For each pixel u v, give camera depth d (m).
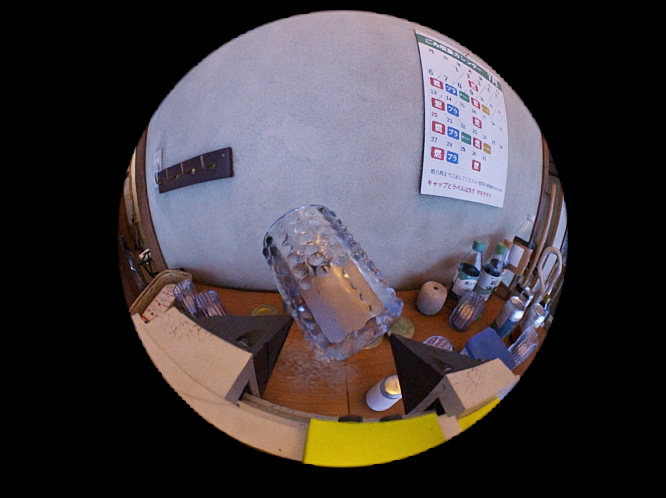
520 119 0.241
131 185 1.164
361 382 0.243
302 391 0.218
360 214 0.397
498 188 0.366
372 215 0.400
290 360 0.279
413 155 0.340
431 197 0.387
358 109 0.290
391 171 0.356
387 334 0.333
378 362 0.284
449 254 0.473
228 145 0.295
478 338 0.230
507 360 0.147
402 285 0.511
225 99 0.237
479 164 0.337
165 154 0.255
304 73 0.240
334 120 0.300
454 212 0.409
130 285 0.496
